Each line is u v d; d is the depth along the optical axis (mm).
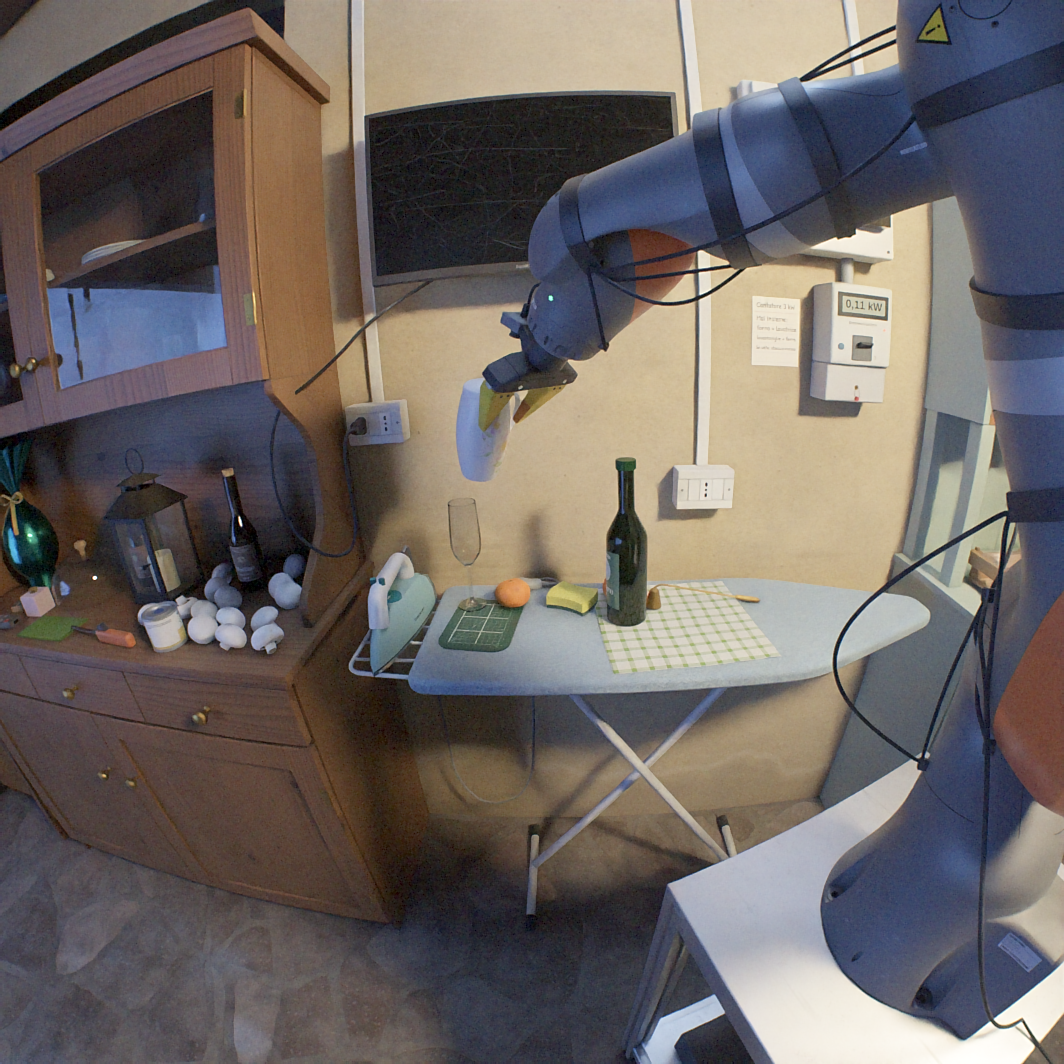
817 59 683
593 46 718
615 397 989
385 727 1175
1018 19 103
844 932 377
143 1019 732
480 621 951
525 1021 864
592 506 1077
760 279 880
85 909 969
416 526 1114
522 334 603
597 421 1009
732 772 1361
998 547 1037
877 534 1064
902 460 994
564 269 448
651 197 353
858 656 781
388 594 936
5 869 1001
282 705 766
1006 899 254
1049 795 205
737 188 303
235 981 890
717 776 1368
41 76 680
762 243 336
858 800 563
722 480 989
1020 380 213
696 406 987
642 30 697
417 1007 892
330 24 699
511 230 777
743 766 1351
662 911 518
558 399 997
